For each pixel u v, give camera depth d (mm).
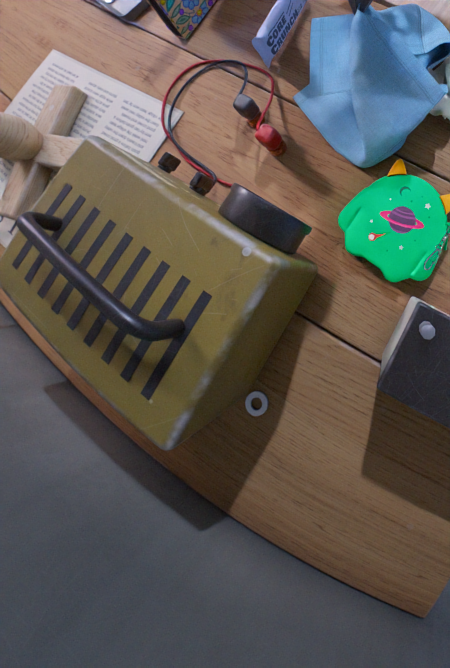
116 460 257
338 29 481
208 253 223
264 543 259
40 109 432
